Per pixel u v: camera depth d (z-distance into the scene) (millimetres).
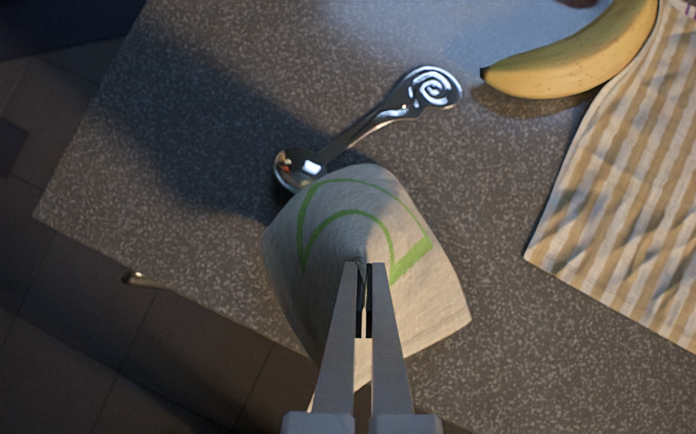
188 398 1267
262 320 391
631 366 379
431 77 410
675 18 413
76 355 1287
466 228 397
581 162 399
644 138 400
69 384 1277
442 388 381
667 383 376
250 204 403
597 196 395
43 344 1293
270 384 1267
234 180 406
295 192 383
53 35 1404
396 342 153
